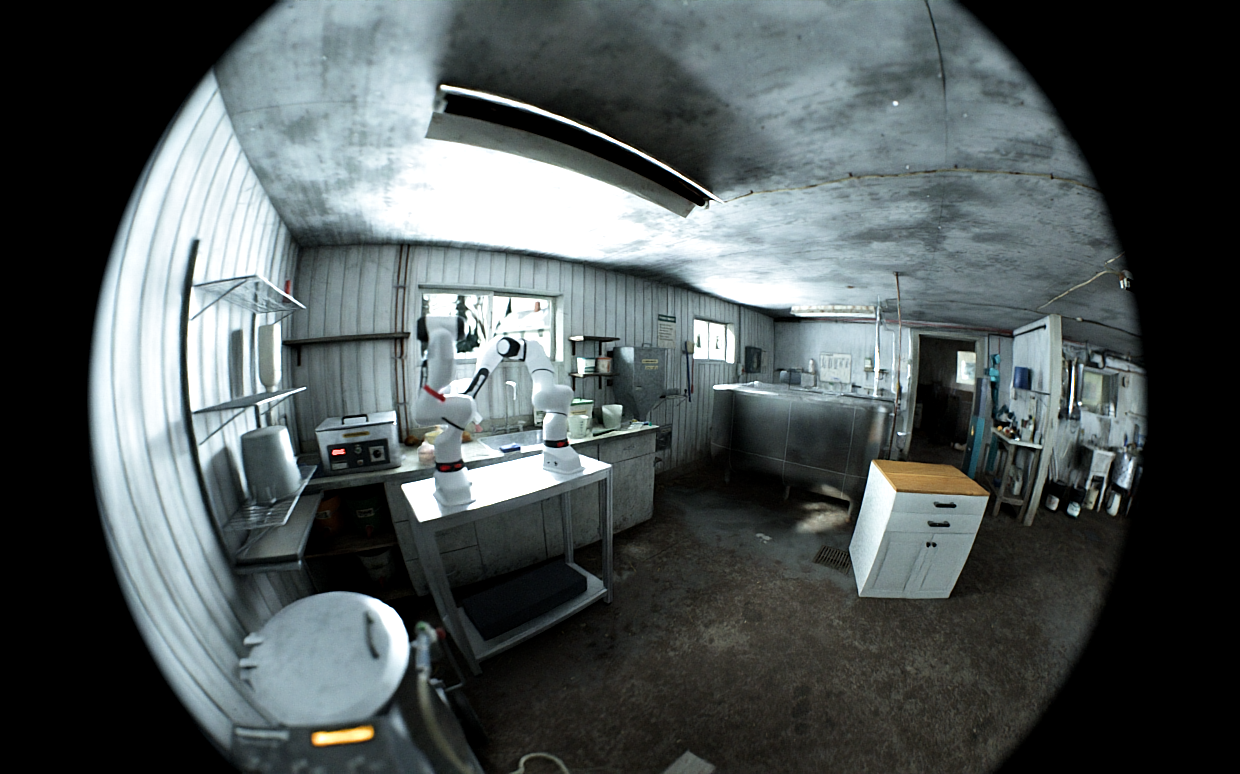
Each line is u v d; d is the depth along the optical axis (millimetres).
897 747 355
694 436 3929
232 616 265
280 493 628
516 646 1269
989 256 849
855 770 360
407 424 1817
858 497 2183
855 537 1845
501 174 1063
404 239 1555
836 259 1832
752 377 4817
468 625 1216
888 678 736
